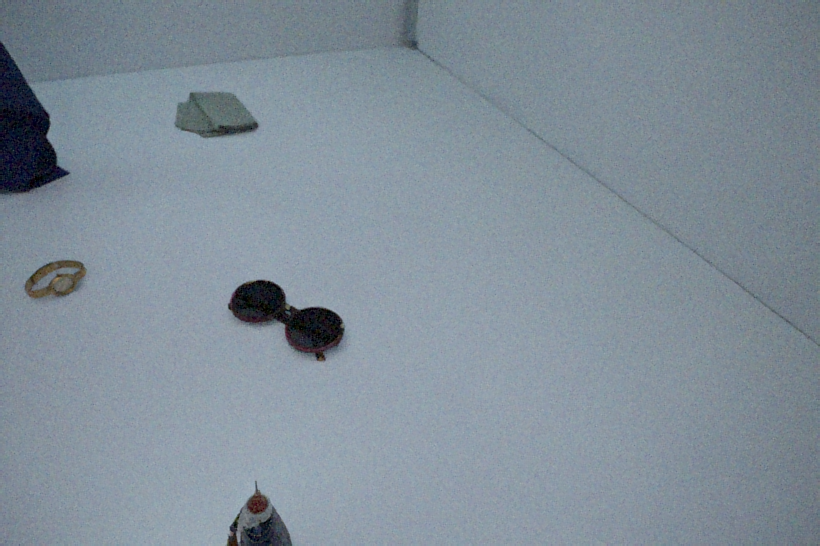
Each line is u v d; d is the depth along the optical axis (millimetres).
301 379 556
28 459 462
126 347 565
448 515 463
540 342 626
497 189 870
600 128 889
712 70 699
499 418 543
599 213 845
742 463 527
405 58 1275
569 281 714
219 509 448
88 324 583
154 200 764
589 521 470
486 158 944
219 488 461
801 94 613
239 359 568
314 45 1238
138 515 437
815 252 643
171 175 815
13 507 430
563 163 957
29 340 559
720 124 708
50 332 570
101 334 575
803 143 625
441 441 517
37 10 948
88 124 909
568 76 921
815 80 597
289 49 1216
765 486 509
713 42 688
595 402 568
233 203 776
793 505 497
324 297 649
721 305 705
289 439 503
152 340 575
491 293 682
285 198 797
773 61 630
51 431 485
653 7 749
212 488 461
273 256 697
